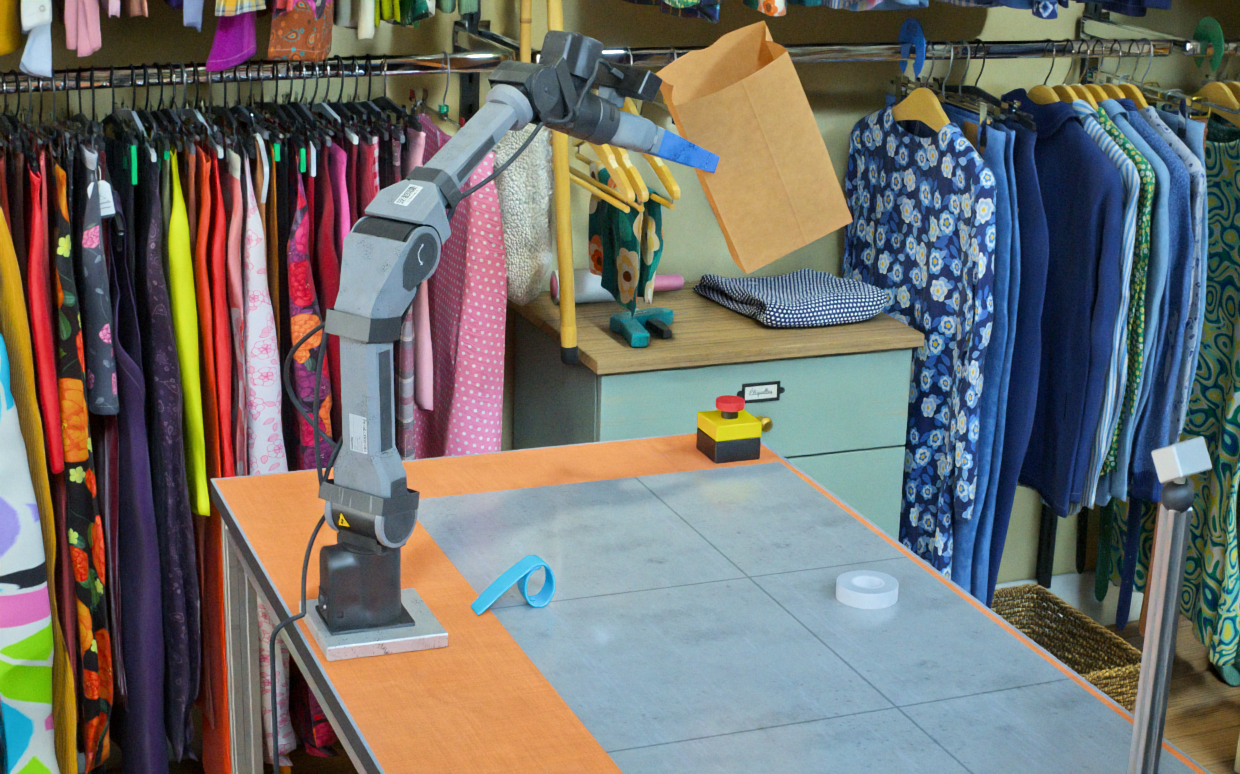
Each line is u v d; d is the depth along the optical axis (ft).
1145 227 11.154
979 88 11.296
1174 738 12.323
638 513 8.854
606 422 10.594
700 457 9.571
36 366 9.557
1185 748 12.190
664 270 12.016
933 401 11.426
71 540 9.415
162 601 9.801
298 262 9.341
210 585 10.006
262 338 9.364
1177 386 11.586
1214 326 12.132
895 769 6.692
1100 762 6.757
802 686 7.274
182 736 9.865
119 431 9.574
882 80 12.178
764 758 6.747
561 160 10.199
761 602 7.978
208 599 10.076
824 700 7.171
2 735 9.719
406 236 7.194
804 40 11.920
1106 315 11.089
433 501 8.919
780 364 10.867
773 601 7.990
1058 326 11.490
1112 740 6.911
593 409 10.644
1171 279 11.358
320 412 9.580
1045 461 11.767
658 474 9.327
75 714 9.620
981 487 11.278
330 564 7.412
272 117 9.961
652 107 11.697
